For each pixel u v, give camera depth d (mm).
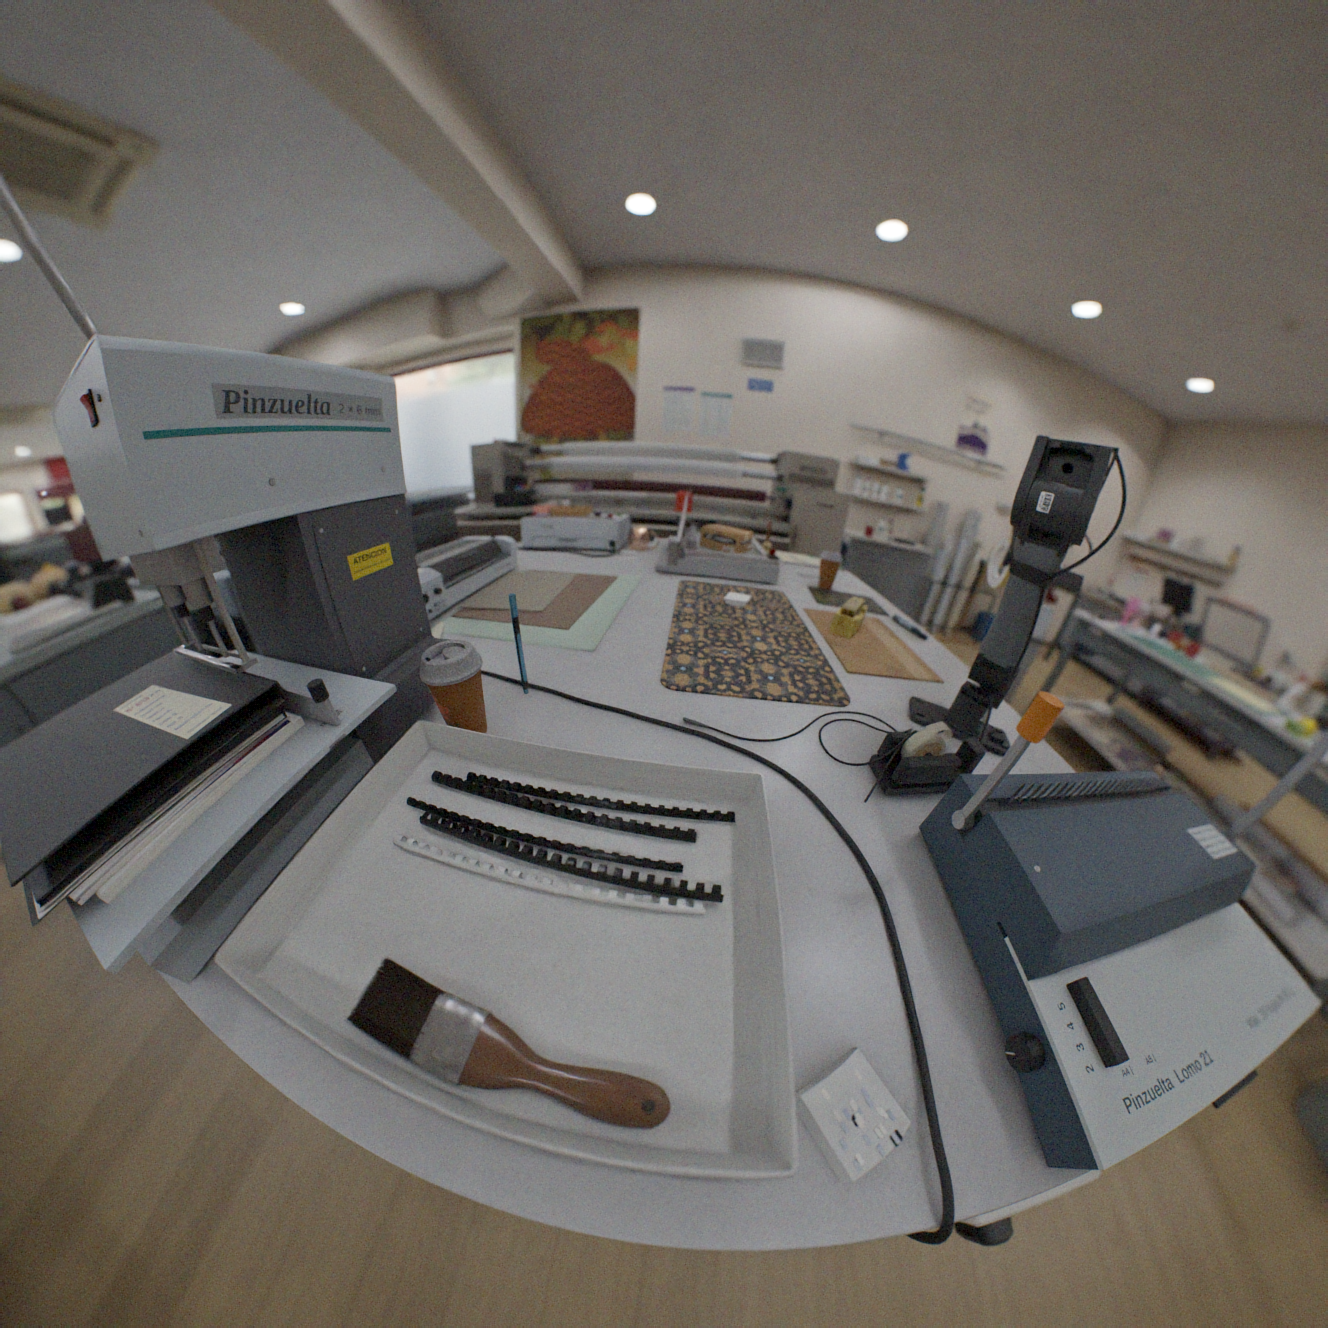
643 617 784
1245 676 992
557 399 2877
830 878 272
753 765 405
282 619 317
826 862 287
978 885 203
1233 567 1184
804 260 1826
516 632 456
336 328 2308
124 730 140
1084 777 235
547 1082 127
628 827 309
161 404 104
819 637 744
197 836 135
